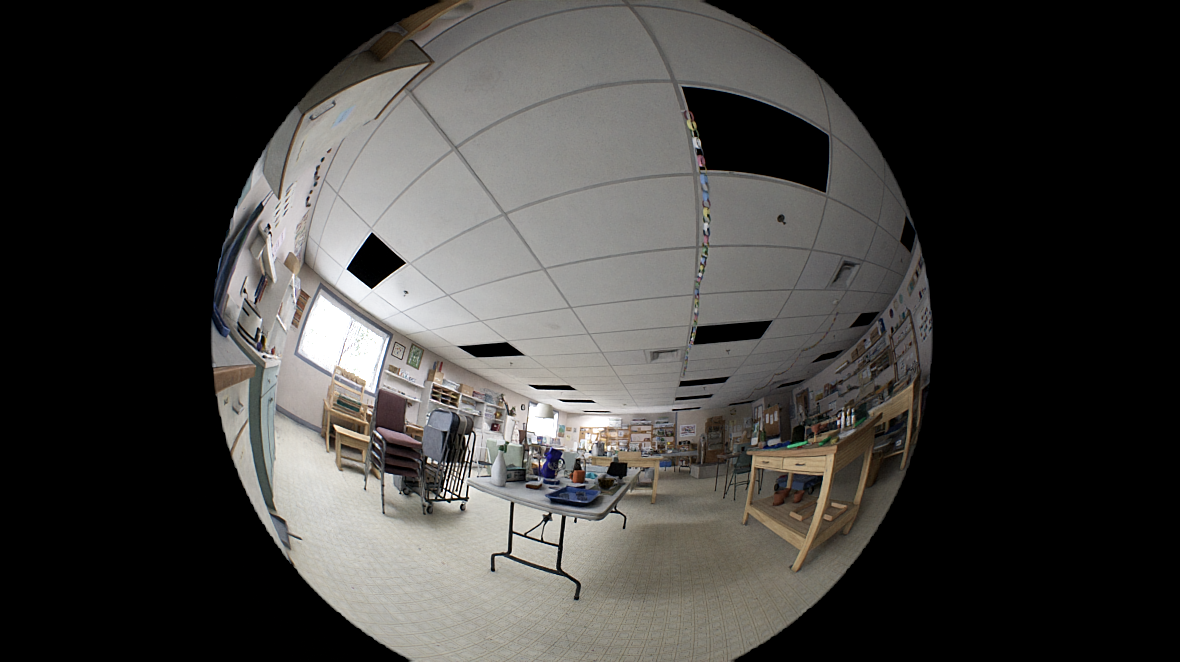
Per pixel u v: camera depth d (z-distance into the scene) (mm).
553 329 2861
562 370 4378
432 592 338
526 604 499
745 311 2008
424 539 889
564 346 3313
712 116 531
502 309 2526
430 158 872
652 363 3643
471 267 1880
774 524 664
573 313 2478
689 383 4654
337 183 690
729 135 595
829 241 778
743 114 414
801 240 973
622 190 1137
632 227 1387
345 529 365
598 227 1426
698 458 7495
